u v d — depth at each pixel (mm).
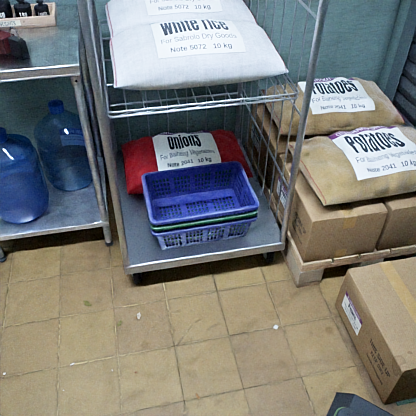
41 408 1482
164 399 1506
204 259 1755
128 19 1501
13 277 1861
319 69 2202
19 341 1654
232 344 1653
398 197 1690
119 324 1707
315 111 1872
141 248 1761
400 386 1418
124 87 1281
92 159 1674
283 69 1343
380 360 1469
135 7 1524
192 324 1711
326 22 2049
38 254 1950
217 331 1691
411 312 1491
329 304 1781
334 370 1585
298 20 2015
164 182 1837
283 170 1667
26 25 1593
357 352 1635
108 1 1801
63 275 1871
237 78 1337
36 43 1512
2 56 1442
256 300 1791
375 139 1700
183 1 1537
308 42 2096
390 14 2087
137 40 1329
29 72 1392
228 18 1553
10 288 1822
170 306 1768
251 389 1533
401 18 2068
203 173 1860
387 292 1549
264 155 2058
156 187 1841
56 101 1841
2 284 1836
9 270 1887
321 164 1638
